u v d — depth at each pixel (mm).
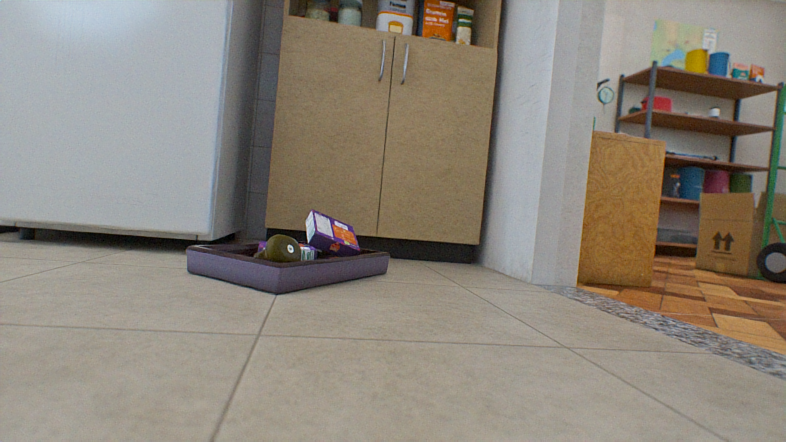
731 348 696
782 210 2135
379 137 1447
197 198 1133
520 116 1374
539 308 877
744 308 1130
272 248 793
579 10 1212
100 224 1098
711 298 1263
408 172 1468
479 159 1508
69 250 1053
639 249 1376
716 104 3597
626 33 3769
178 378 396
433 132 1477
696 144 3924
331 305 736
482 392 428
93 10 1077
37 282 705
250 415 341
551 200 1218
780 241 2033
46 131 1070
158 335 506
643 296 1176
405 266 1342
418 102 1465
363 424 344
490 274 1340
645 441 359
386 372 457
